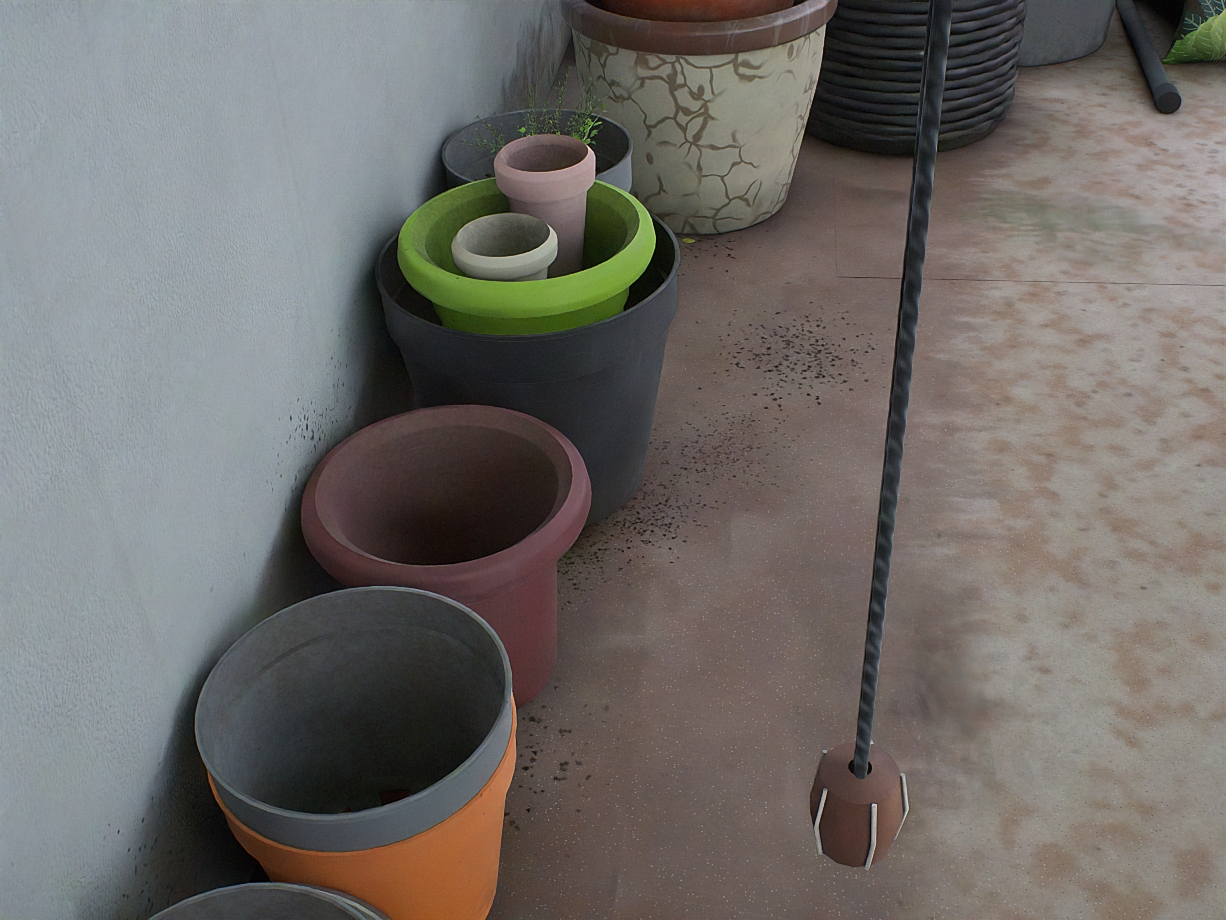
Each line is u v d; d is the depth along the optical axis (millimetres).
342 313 718
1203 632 718
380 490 690
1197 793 635
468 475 707
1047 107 1260
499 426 689
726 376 925
